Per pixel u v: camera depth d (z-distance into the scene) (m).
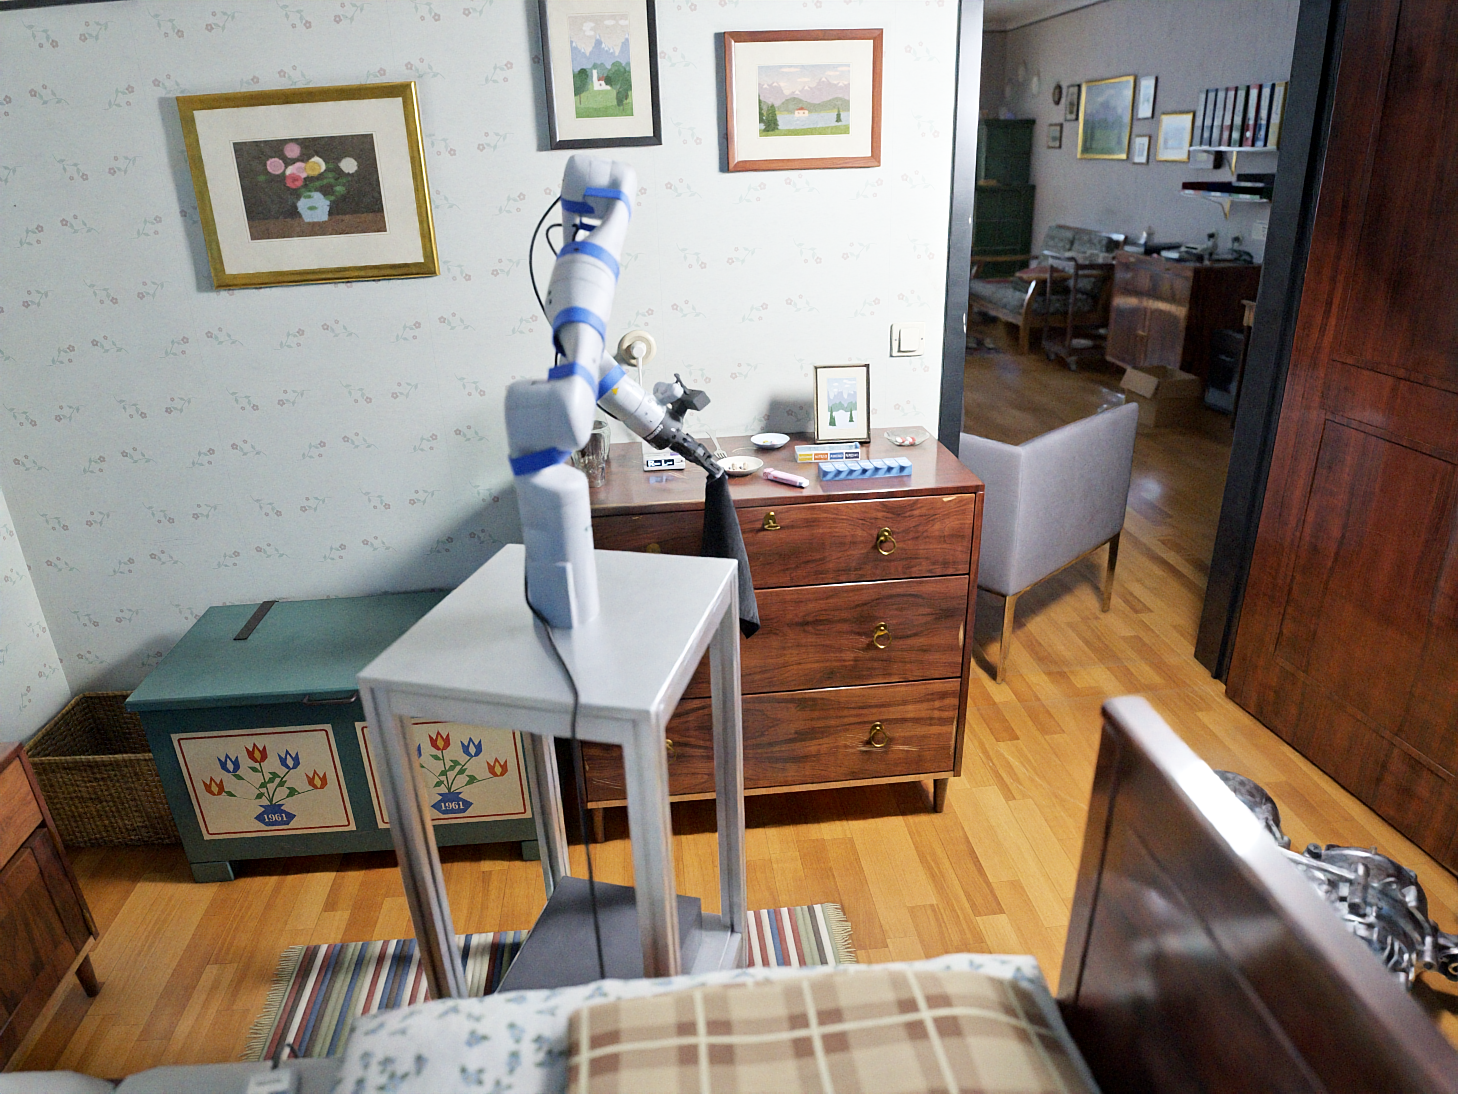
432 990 1.378
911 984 0.932
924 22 1.953
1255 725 2.486
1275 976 0.757
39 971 1.581
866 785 2.328
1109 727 1.018
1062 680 2.743
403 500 2.260
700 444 1.679
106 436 2.135
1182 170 6.008
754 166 2.020
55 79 1.844
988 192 8.280
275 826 2.020
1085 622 3.068
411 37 1.881
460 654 1.211
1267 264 2.358
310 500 2.239
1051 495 2.593
